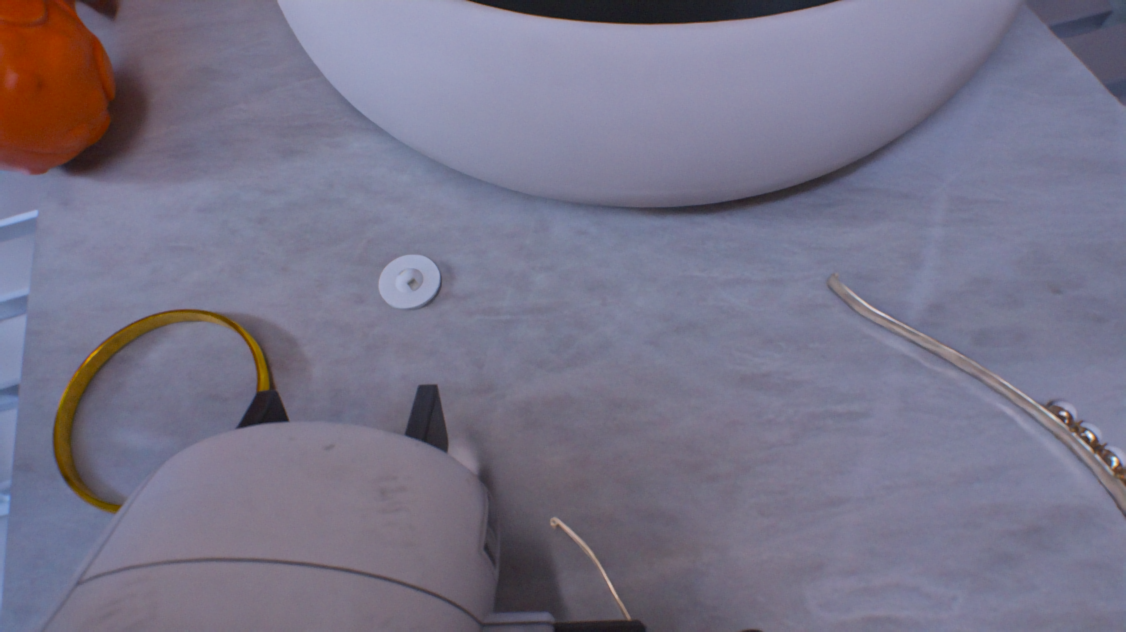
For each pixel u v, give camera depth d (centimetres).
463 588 10.6
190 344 20.8
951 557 16.8
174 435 19.4
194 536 9.8
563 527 16.8
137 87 26.4
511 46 16.2
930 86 17.9
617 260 21.5
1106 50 25.2
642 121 16.6
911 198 22.1
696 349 19.9
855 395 19.0
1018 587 16.4
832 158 18.8
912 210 21.9
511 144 18.0
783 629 16.3
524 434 18.9
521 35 16.0
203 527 10.0
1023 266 20.7
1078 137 23.1
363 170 23.8
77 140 22.4
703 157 17.4
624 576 17.0
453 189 23.2
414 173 23.6
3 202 24.1
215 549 9.6
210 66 26.8
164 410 19.8
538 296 21.0
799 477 18.0
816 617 16.4
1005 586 16.5
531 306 20.9
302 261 22.1
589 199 19.8
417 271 21.2
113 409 19.9
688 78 15.9
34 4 21.0
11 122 20.6
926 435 18.4
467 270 21.6
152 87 26.4
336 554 9.7
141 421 19.6
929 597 16.4
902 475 17.9
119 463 19.0
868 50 16.1
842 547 17.1
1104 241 21.0
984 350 19.5
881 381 19.2
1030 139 23.1
